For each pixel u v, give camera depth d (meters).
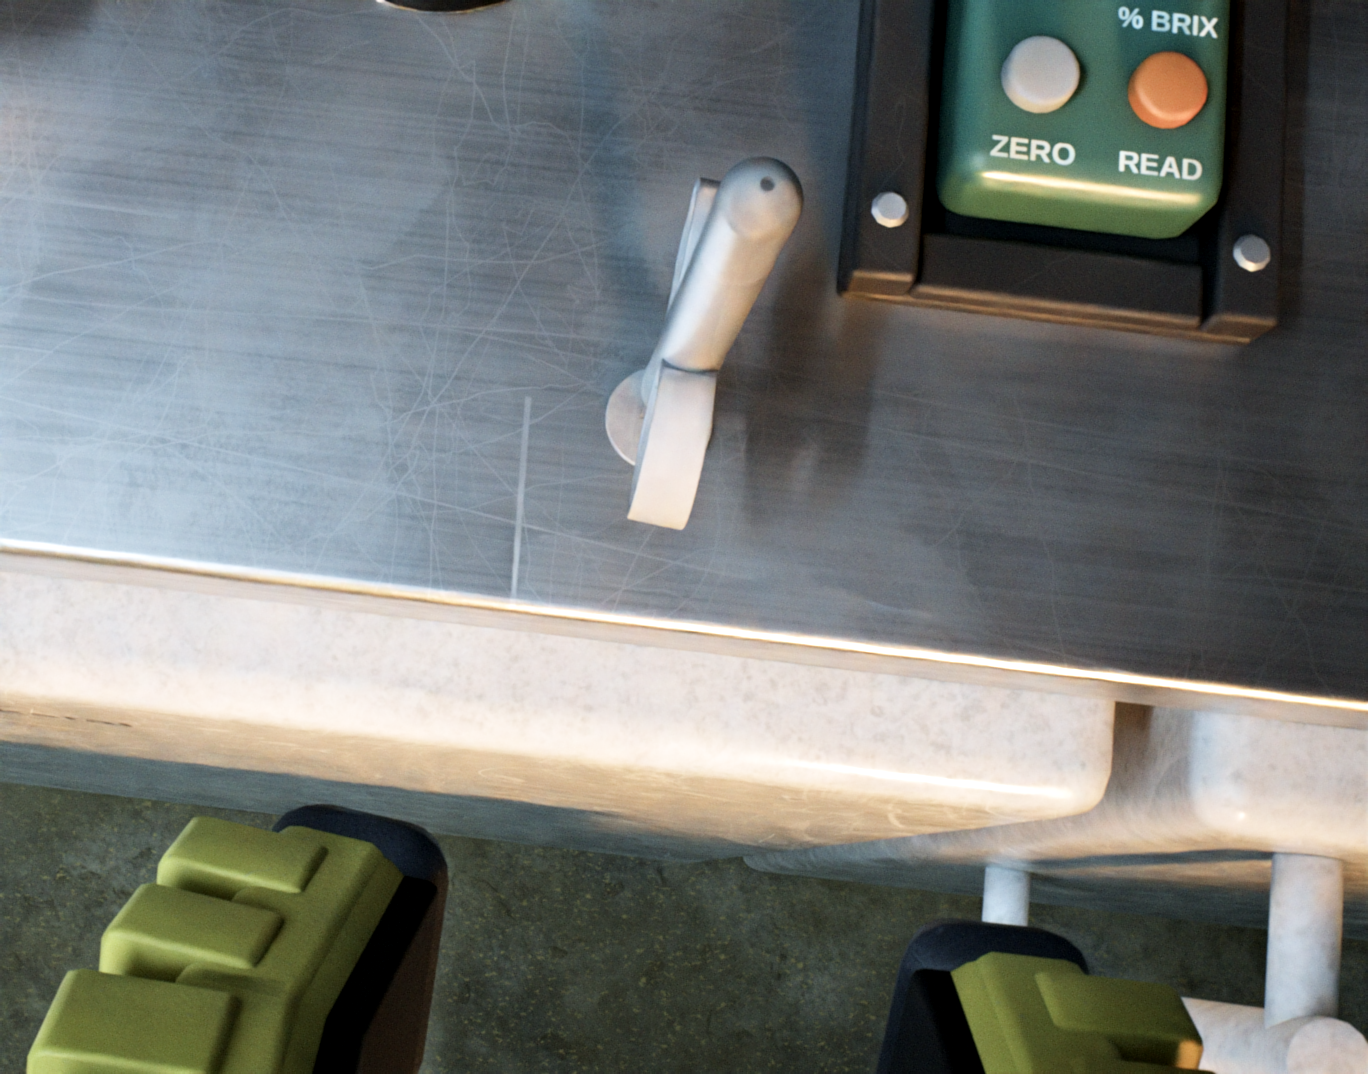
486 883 1.327
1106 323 0.465
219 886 0.156
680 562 0.458
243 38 0.480
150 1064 0.133
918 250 0.453
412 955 0.156
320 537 0.458
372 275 0.470
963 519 0.461
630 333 0.468
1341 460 0.465
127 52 0.479
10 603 0.508
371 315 0.468
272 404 0.464
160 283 0.469
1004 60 0.443
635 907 1.325
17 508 0.458
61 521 0.458
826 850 1.006
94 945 1.316
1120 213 0.448
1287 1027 0.530
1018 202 0.449
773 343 0.468
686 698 0.506
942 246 0.458
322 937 0.150
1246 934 1.327
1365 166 0.478
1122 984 0.157
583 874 1.329
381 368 0.466
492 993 1.314
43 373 0.464
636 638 0.476
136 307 0.467
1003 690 0.508
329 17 0.481
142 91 0.477
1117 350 0.469
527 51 0.480
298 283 0.469
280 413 0.463
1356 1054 0.522
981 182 0.443
